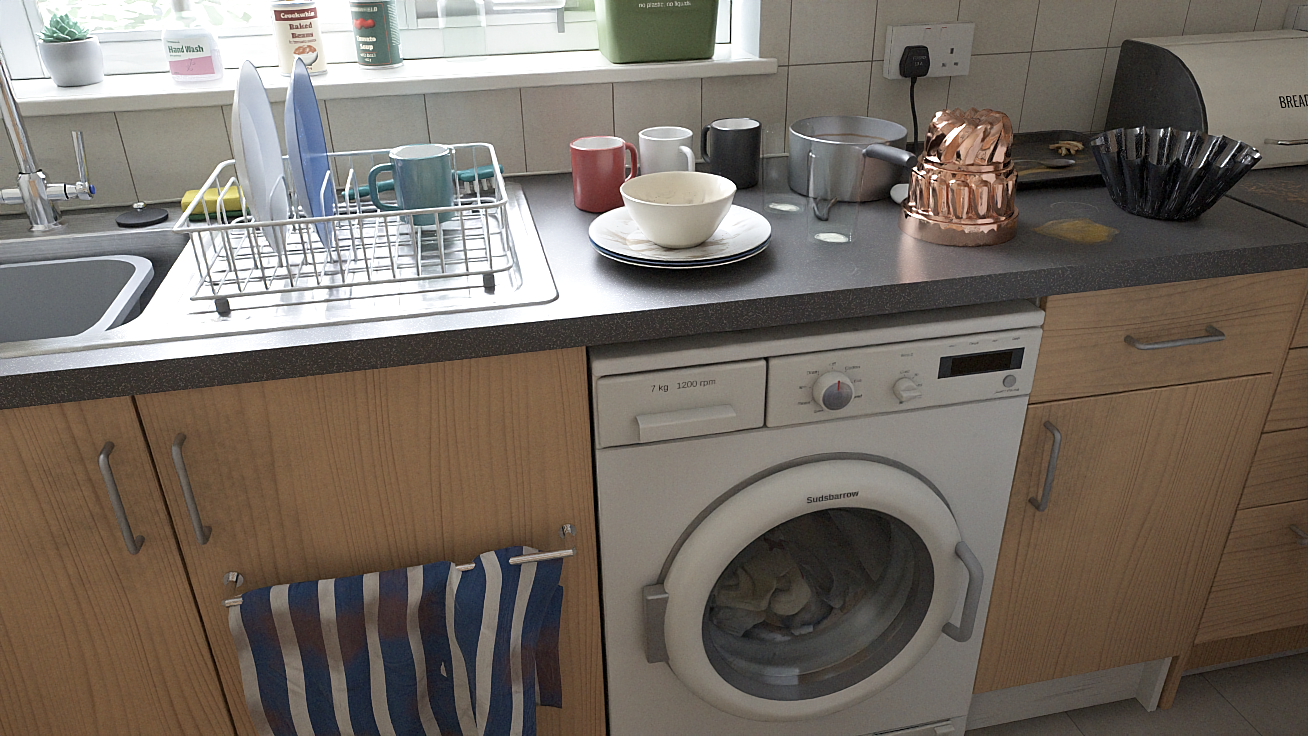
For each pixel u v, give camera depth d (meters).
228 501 1.103
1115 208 1.381
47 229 1.358
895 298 1.148
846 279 1.155
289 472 1.103
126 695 1.194
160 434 1.049
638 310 1.082
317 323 1.058
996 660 1.520
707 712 1.420
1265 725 1.671
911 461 1.286
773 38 1.577
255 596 1.108
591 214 1.397
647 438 1.142
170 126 1.442
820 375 1.186
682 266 1.167
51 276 1.327
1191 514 1.463
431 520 1.174
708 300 1.105
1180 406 1.357
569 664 1.329
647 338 1.101
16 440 1.017
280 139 1.484
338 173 1.526
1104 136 1.393
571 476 1.189
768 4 1.551
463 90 1.491
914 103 1.633
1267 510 1.524
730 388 1.167
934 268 1.182
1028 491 1.368
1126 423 1.349
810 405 1.204
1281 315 1.322
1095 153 1.352
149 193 1.479
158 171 1.467
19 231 1.364
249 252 1.288
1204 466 1.422
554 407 1.140
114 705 1.197
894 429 1.255
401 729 1.238
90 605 1.126
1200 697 1.730
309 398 1.067
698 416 1.151
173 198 1.490
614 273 1.185
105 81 1.491
